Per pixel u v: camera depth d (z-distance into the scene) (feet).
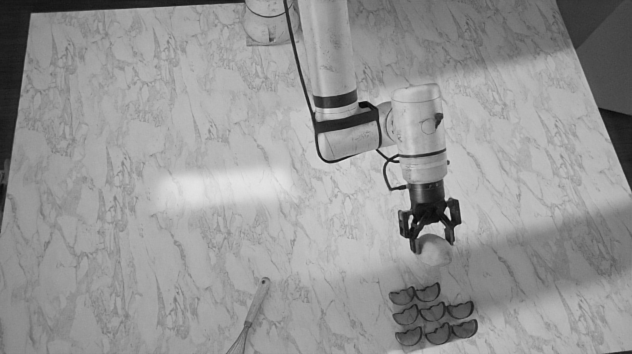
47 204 4.167
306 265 4.071
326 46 2.834
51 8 8.548
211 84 4.729
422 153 2.845
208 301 3.915
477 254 4.187
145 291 3.921
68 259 3.992
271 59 4.883
